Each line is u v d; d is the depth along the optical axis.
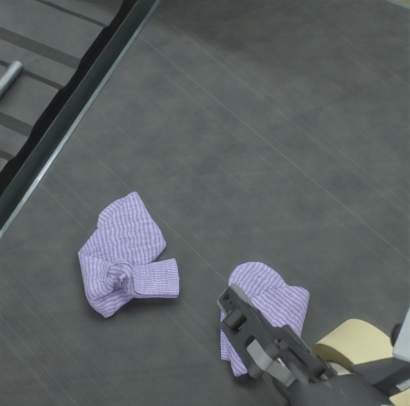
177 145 0.711
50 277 0.628
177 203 0.675
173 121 0.727
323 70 0.775
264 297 0.600
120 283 0.601
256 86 0.758
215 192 0.684
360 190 0.694
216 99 0.746
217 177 0.693
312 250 0.656
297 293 0.607
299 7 0.826
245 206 0.677
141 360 0.592
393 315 0.625
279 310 0.598
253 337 0.420
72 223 0.658
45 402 0.569
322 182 0.697
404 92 0.764
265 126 0.730
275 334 0.446
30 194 0.673
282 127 0.730
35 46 0.777
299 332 0.596
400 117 0.746
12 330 0.600
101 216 0.658
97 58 0.812
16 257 0.636
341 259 0.652
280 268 0.644
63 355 0.591
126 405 0.571
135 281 0.610
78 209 0.666
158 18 0.805
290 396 0.408
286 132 0.727
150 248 0.639
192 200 0.678
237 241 0.657
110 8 0.819
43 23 0.792
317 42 0.798
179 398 0.576
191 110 0.736
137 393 0.577
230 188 0.687
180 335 0.605
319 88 0.761
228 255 0.648
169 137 0.716
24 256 0.637
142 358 0.593
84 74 0.792
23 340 0.596
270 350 0.400
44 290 0.621
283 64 0.777
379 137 0.730
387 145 0.725
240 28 0.803
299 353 0.437
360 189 0.694
